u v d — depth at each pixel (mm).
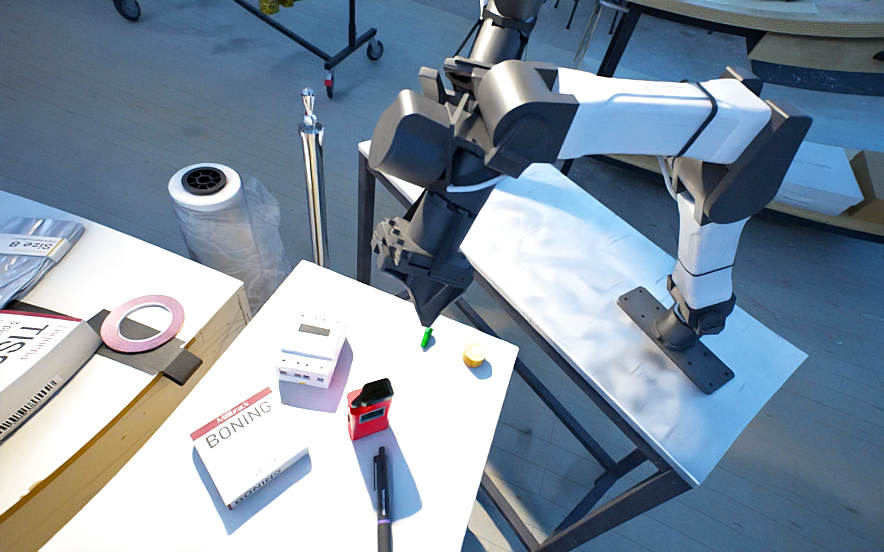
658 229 2264
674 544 1334
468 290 1819
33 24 2486
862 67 1722
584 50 2099
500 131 366
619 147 411
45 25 2505
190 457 561
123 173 1939
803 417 1684
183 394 873
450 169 388
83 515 521
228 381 628
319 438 597
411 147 375
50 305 827
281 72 2666
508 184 990
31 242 878
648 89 396
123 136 2087
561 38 3661
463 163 407
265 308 712
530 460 1414
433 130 374
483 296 1810
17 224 904
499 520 1291
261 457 549
